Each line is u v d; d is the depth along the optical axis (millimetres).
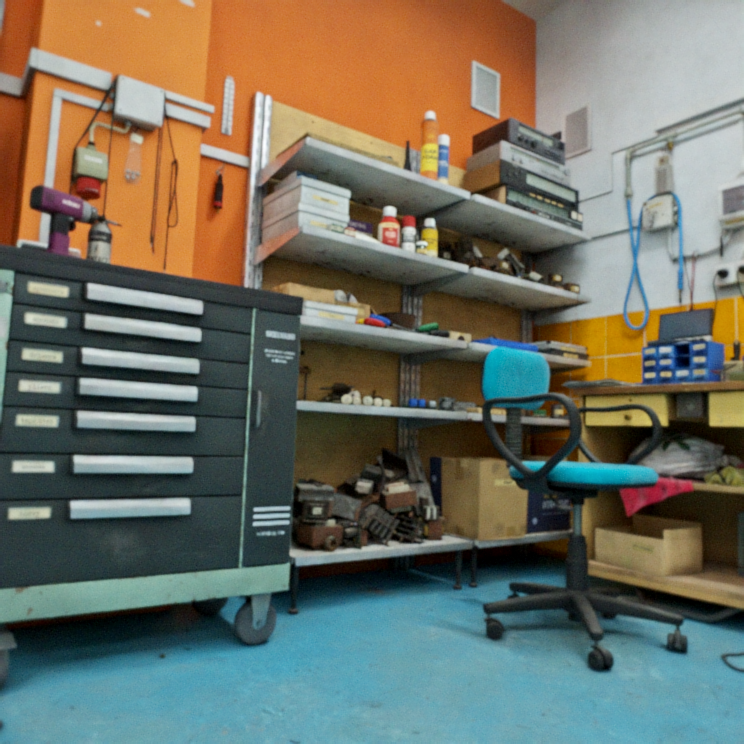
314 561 2088
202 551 1629
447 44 3251
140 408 1560
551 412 3054
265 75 2627
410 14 3115
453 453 3075
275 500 1754
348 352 2755
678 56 2940
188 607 2105
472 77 3328
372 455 2798
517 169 2931
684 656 1778
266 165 2481
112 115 1998
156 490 1571
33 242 1847
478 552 3175
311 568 2624
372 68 2957
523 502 2652
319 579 2592
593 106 3310
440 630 1959
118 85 1992
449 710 1378
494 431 1960
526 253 3442
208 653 1677
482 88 3379
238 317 1724
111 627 1857
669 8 2995
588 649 1819
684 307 2815
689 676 1622
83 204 1623
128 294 1532
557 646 1839
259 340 1753
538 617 2140
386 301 2891
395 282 2902
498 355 2102
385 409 2353
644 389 2307
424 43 3158
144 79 2111
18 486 1396
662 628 2049
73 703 1333
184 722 1271
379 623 2011
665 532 2247
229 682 1487
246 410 1723
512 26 3558
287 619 2016
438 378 3046
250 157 2541
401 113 3044
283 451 1777
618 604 1895
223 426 1682
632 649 1829
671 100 2953
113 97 2016
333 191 2346
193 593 1608
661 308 2904
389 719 1324
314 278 2677
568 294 3033
